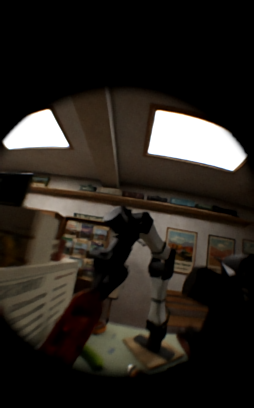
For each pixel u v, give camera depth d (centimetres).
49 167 237.4
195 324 165.0
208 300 21.8
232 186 187.5
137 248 227.5
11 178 51.4
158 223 233.5
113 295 184.2
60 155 198.0
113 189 232.1
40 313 44.4
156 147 152.8
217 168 158.1
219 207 218.5
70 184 257.3
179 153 153.7
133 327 203.3
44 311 47.1
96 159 172.1
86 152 184.0
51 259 58.1
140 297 212.6
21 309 34.1
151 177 217.9
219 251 217.8
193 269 26.1
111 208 243.3
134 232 37.9
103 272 28.8
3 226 39.8
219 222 227.7
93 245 214.2
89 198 239.0
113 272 34.7
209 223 227.9
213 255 217.3
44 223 43.8
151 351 49.8
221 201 234.6
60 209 248.6
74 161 209.6
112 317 208.9
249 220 204.2
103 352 47.5
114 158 164.5
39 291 42.9
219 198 232.4
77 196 251.5
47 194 256.4
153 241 46.0
